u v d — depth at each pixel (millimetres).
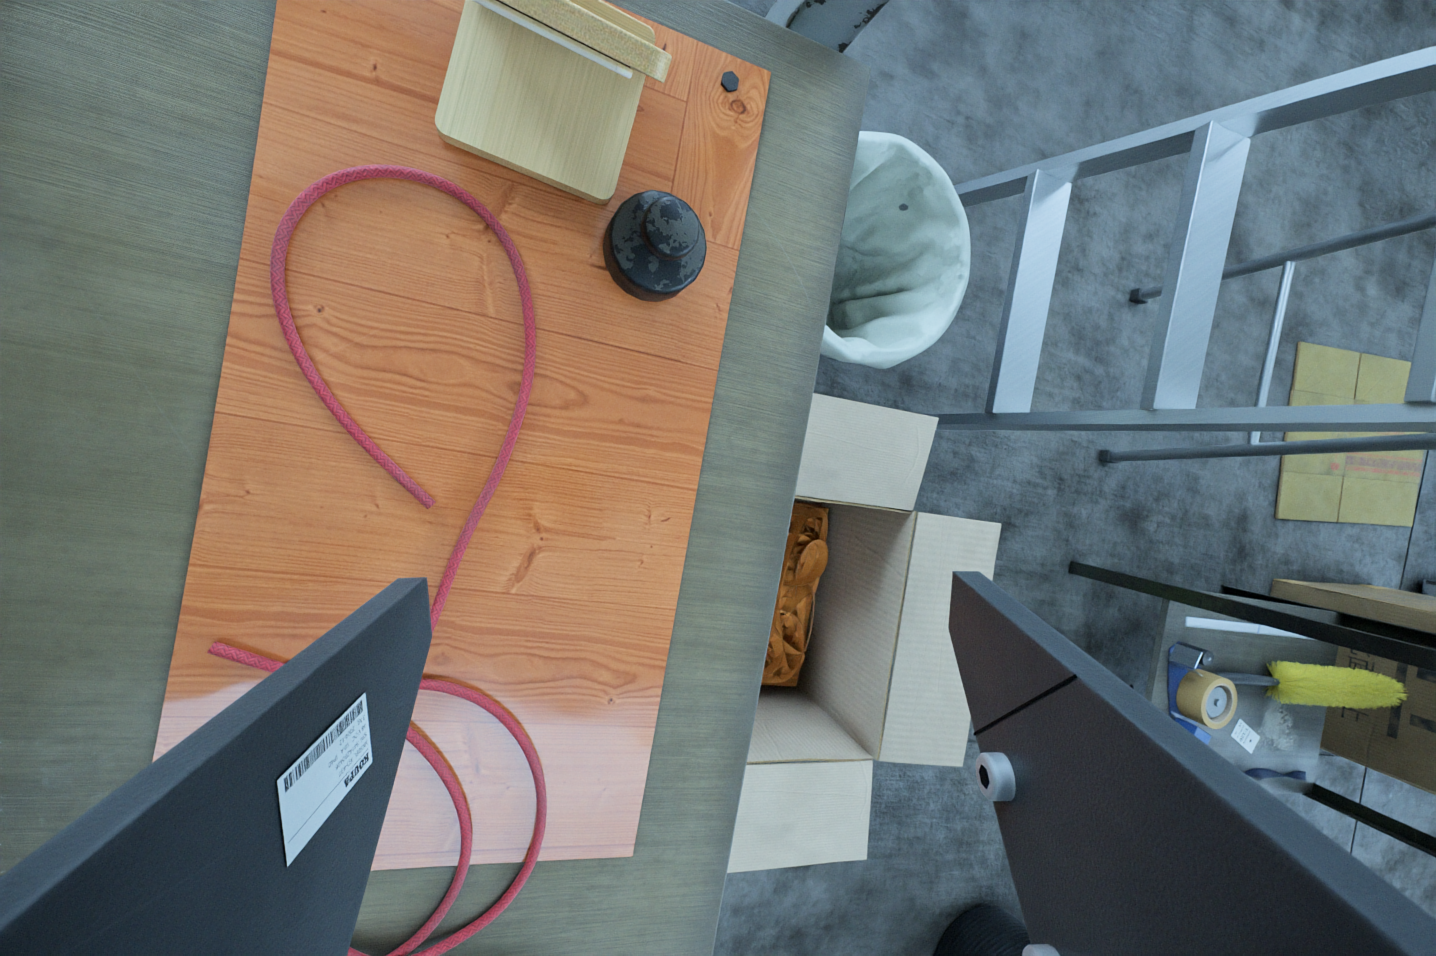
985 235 1339
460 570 291
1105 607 1541
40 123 234
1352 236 1034
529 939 317
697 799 342
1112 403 1498
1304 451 1048
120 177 242
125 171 242
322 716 71
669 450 320
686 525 326
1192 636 1297
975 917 1434
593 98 285
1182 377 864
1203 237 856
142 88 242
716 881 349
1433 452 1940
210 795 55
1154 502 1570
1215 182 855
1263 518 1711
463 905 305
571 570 308
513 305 290
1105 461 1482
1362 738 1547
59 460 242
